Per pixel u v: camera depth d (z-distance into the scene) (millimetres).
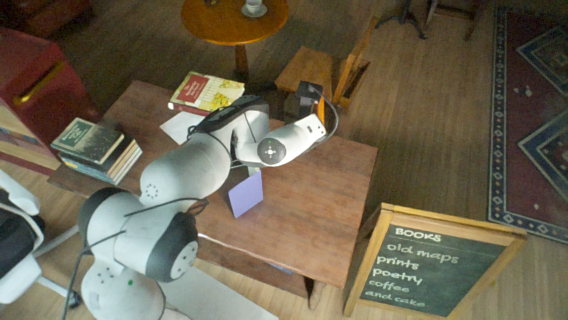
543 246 2069
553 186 2297
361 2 3490
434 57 3026
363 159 1485
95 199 599
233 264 1808
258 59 2988
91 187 1394
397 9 3427
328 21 3306
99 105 2666
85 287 579
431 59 3010
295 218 1327
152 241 561
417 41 3148
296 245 1266
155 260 552
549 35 3202
